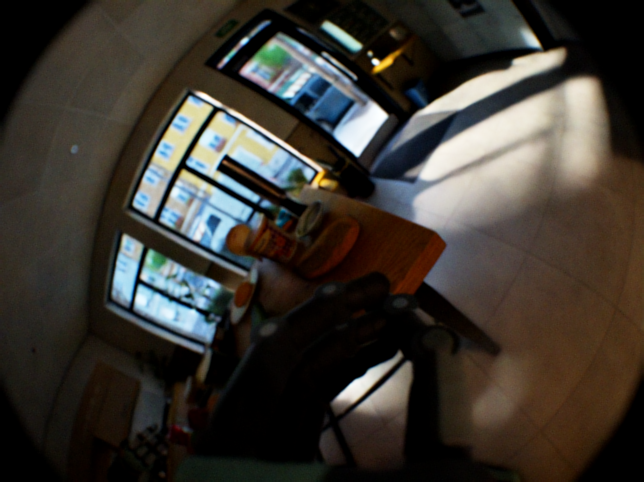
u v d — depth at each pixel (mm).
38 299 643
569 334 405
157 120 1465
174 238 2055
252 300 605
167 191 1919
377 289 97
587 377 230
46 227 668
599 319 280
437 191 1435
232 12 1114
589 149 378
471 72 1495
